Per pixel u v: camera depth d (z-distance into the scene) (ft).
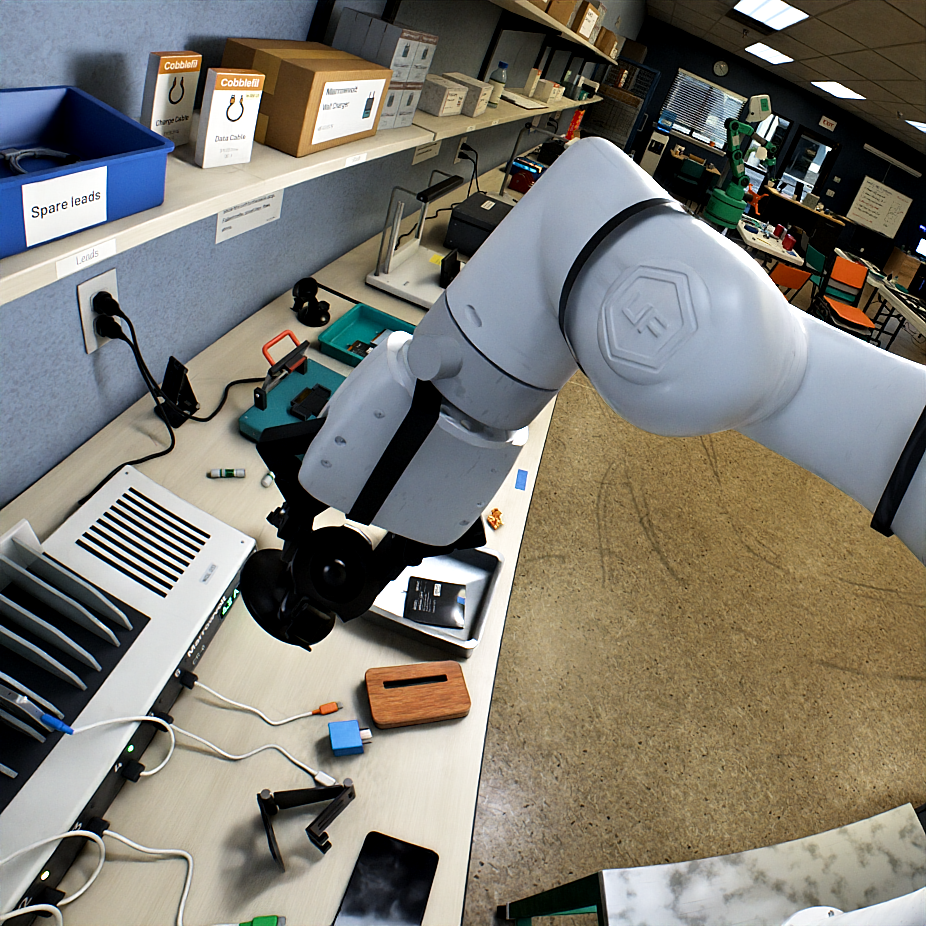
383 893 0.527
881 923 0.601
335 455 0.582
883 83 17.505
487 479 0.725
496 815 2.118
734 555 6.257
